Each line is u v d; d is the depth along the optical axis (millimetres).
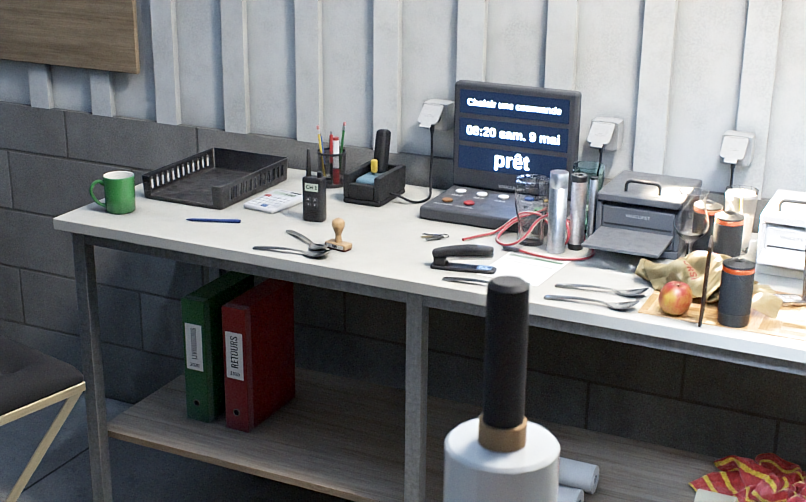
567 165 3097
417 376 2759
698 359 3189
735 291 2386
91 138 3873
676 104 3043
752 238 2962
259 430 3311
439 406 3460
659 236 2785
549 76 3145
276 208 3125
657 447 3239
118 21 3670
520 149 3141
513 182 3176
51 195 4017
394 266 2747
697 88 3009
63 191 3989
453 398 3556
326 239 2926
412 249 2861
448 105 3246
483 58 3215
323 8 3401
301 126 3517
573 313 2510
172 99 3690
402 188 3290
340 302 3634
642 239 2763
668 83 3015
